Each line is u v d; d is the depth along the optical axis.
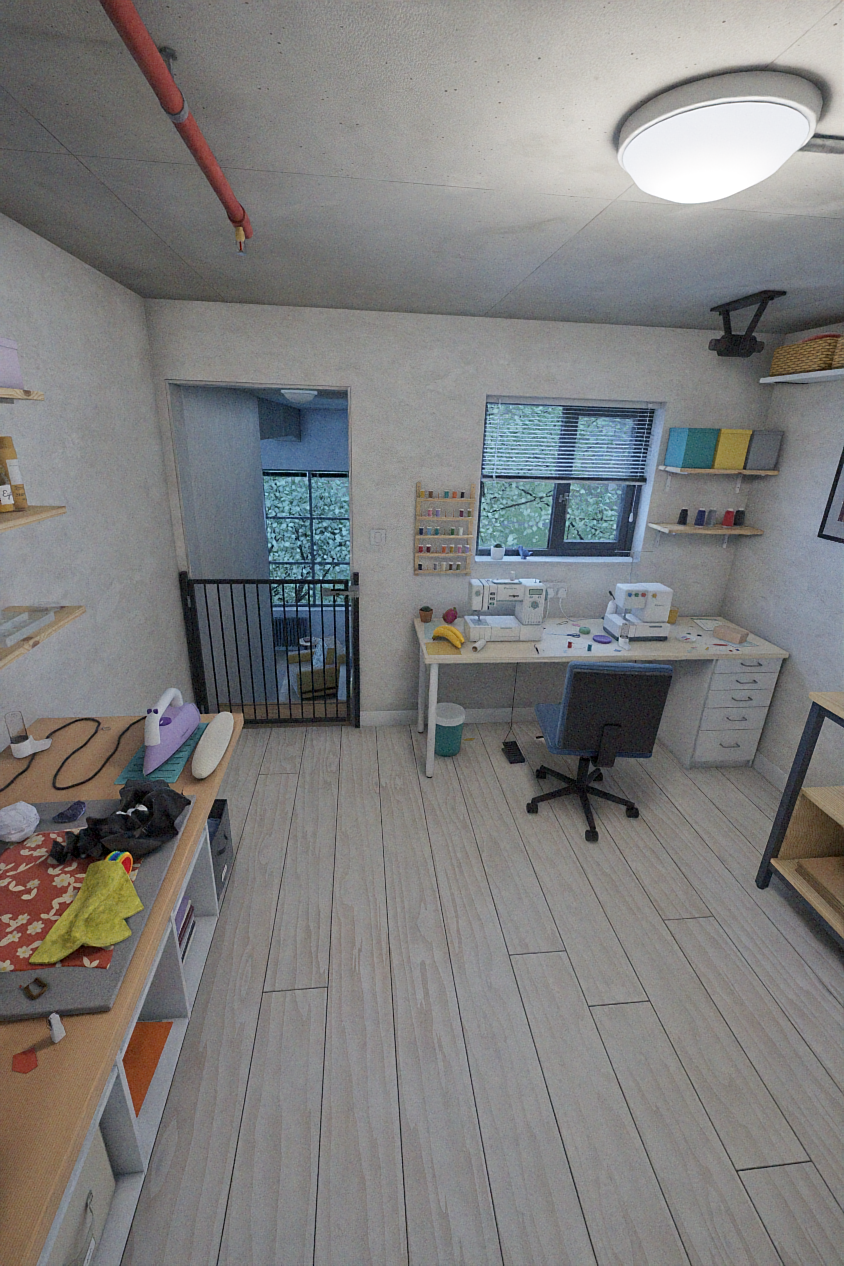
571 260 1.763
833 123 0.957
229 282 2.184
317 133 1.046
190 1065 1.595
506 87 0.887
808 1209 1.338
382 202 1.357
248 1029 1.694
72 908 0.995
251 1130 1.453
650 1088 1.576
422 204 1.361
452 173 1.191
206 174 1.053
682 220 1.408
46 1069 0.766
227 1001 1.774
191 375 2.646
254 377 2.679
